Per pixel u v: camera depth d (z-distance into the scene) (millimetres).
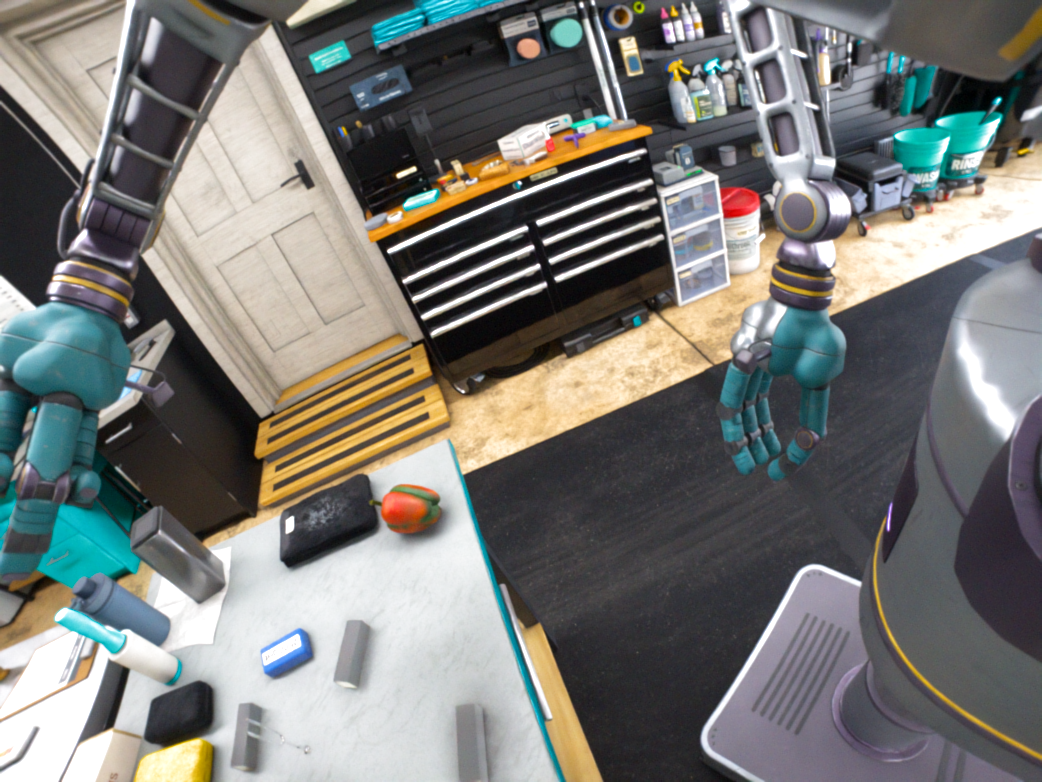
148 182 379
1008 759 361
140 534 713
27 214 1652
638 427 1998
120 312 422
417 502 751
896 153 2401
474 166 2074
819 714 855
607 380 2258
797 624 1016
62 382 351
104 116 1648
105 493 2323
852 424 1659
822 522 1448
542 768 484
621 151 1885
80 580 667
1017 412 245
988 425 252
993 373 270
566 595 1579
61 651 792
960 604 313
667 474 1793
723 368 2079
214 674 689
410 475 892
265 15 268
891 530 439
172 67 289
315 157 1962
